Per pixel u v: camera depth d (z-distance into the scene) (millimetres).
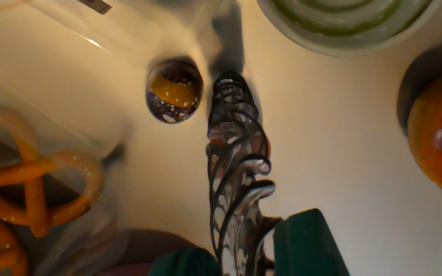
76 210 228
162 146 238
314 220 100
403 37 209
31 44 225
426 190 251
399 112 242
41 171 220
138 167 239
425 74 239
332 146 243
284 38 231
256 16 228
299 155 243
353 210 250
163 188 242
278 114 238
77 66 228
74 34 225
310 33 212
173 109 211
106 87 231
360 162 246
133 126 235
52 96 230
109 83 231
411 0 215
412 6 214
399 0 218
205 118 237
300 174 245
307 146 242
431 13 208
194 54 230
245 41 230
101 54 228
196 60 231
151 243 248
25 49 225
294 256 92
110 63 229
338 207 250
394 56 236
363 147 244
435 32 235
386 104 240
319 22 218
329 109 239
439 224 255
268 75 234
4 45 224
